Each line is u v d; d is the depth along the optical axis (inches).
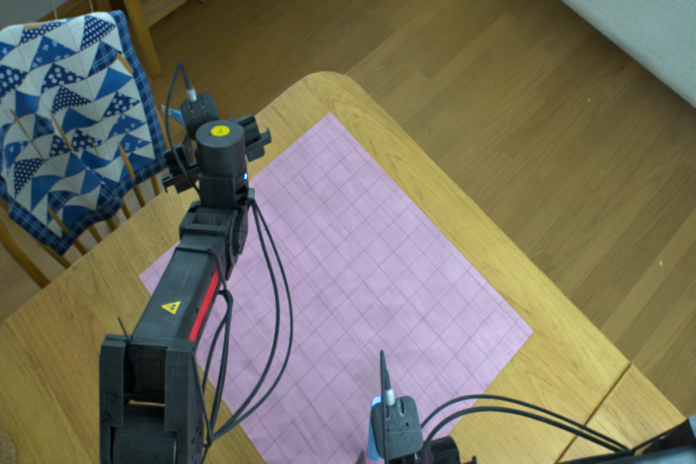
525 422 38.54
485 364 40.08
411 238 43.99
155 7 84.51
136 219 44.71
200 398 23.87
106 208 52.86
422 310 41.67
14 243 49.75
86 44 46.24
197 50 91.84
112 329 41.16
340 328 41.14
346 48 91.97
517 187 81.69
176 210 45.02
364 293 42.20
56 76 46.28
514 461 37.55
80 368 40.04
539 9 95.29
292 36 92.99
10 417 38.71
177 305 24.95
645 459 20.25
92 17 46.67
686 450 20.28
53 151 48.30
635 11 72.13
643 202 80.69
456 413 27.69
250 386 39.47
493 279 42.67
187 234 29.42
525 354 40.40
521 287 42.41
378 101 87.77
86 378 39.76
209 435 24.99
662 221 79.49
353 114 48.68
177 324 24.01
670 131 85.50
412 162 46.76
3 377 39.79
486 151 84.12
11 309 74.48
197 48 92.01
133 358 22.99
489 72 89.99
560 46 92.09
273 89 88.71
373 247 43.69
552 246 77.98
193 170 36.19
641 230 78.94
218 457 37.68
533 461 37.55
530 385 39.53
